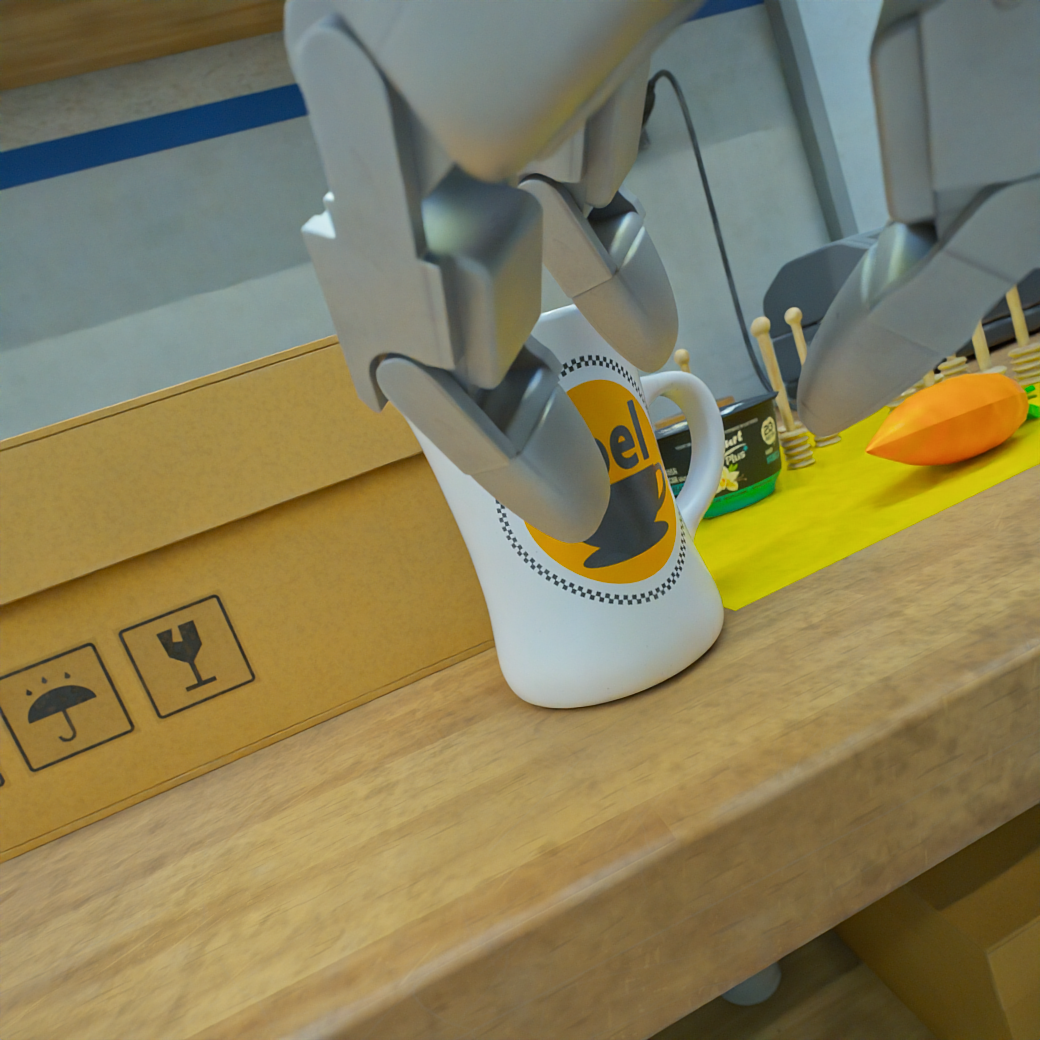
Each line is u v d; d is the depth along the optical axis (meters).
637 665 0.190
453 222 0.087
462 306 0.089
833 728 0.144
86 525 0.248
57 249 0.730
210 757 0.270
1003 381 0.303
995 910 0.518
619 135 0.118
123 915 0.178
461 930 0.124
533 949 0.122
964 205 0.079
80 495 0.246
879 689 0.152
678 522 0.209
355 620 0.280
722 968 0.132
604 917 0.125
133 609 0.259
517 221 0.088
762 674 0.179
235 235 0.773
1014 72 0.065
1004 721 0.146
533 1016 0.123
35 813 0.255
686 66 0.894
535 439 0.113
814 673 0.170
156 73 0.742
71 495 0.246
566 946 0.123
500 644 0.215
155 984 0.143
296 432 0.264
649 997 0.128
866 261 0.101
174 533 0.255
